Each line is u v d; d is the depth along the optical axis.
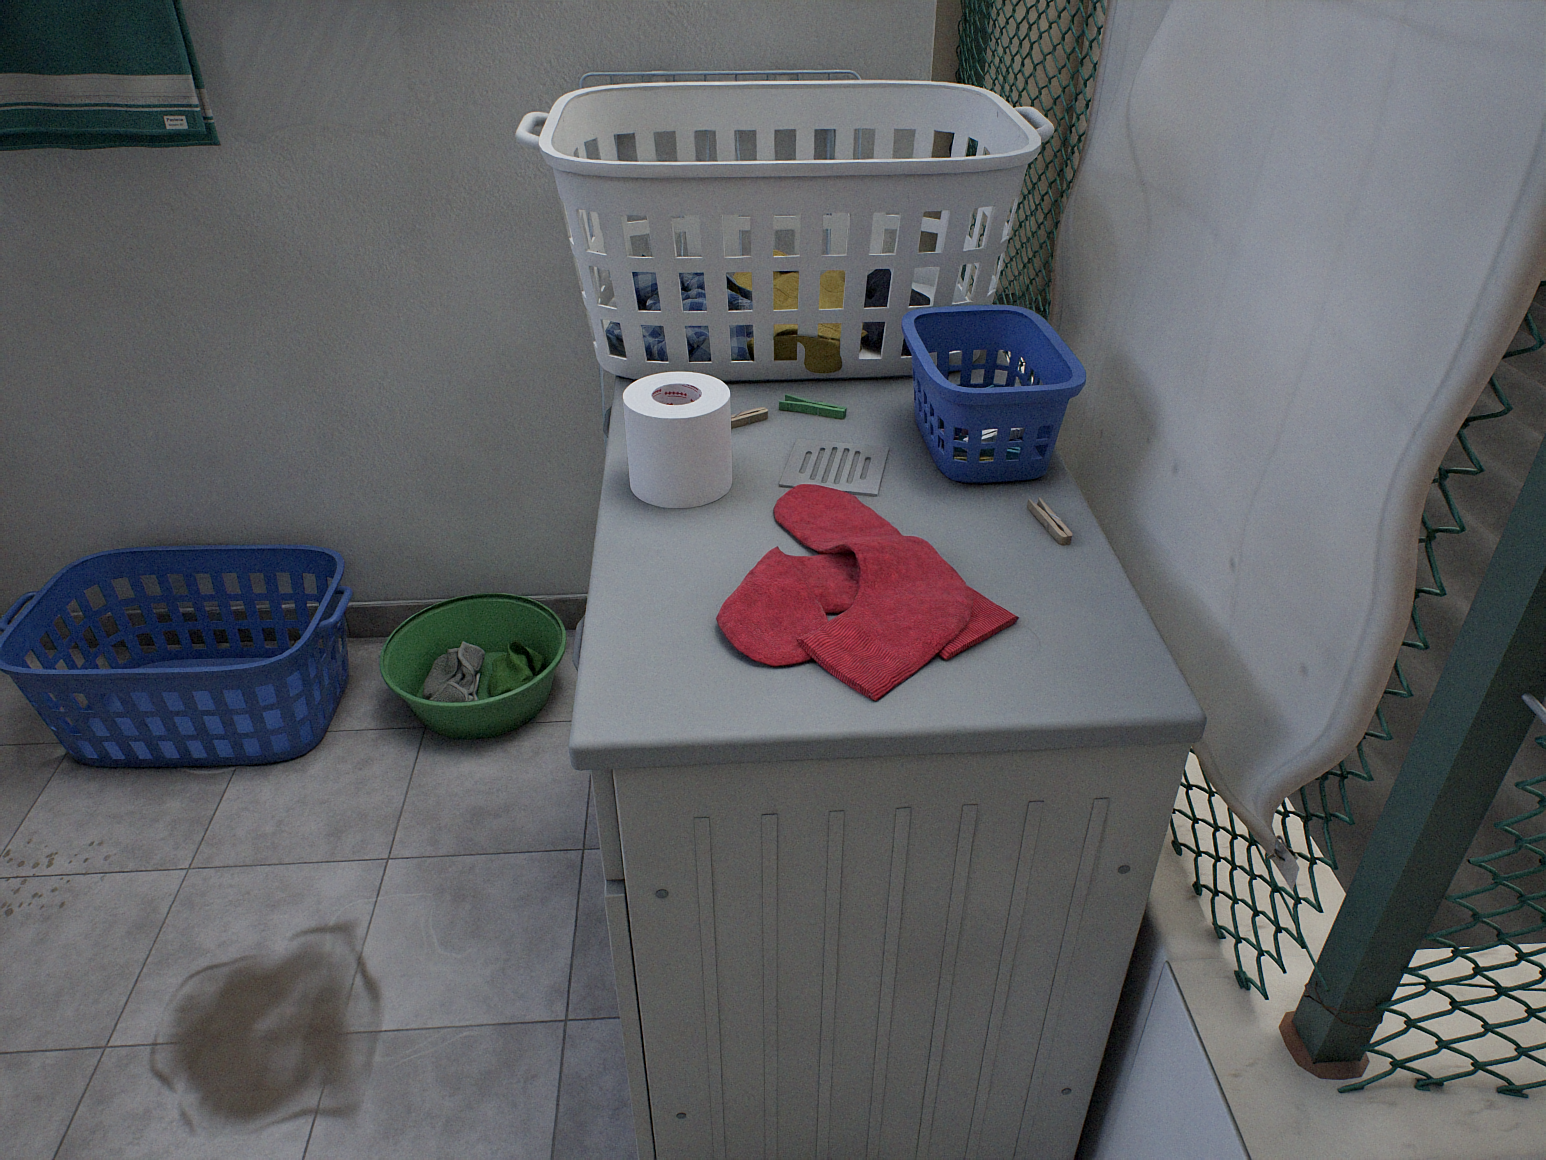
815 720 0.855
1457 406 0.671
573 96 1.418
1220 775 0.988
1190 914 1.057
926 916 0.983
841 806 0.898
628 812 0.886
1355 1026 0.878
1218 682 1.014
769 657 0.904
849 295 1.275
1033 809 0.914
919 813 0.909
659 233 1.214
